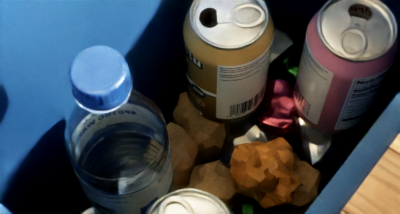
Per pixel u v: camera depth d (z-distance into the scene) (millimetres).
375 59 483
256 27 494
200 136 595
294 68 617
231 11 498
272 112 598
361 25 493
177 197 436
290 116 596
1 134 443
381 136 308
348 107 530
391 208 683
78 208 577
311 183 570
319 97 530
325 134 588
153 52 552
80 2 432
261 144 546
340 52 485
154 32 534
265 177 522
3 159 459
